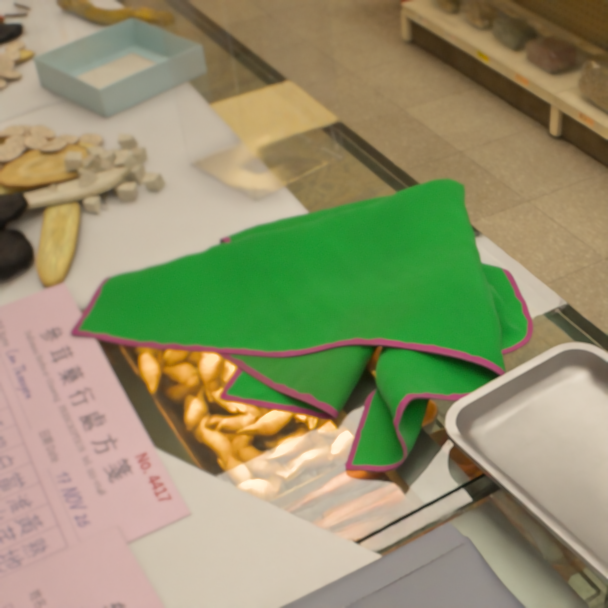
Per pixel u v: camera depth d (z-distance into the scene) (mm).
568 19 2774
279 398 481
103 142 658
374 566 399
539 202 2347
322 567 408
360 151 2483
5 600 383
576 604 421
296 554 411
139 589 392
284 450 675
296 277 537
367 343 483
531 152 2520
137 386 1048
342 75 2800
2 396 467
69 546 405
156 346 504
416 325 490
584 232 2265
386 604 384
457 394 479
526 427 475
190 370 727
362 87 2747
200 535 415
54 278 538
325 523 635
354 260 545
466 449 444
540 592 425
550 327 2010
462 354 484
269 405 478
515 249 2201
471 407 468
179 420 739
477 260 526
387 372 468
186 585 397
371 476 658
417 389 459
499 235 2237
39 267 540
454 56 2817
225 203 606
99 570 397
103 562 400
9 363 485
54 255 548
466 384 489
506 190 2379
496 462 458
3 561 397
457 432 451
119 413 463
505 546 442
